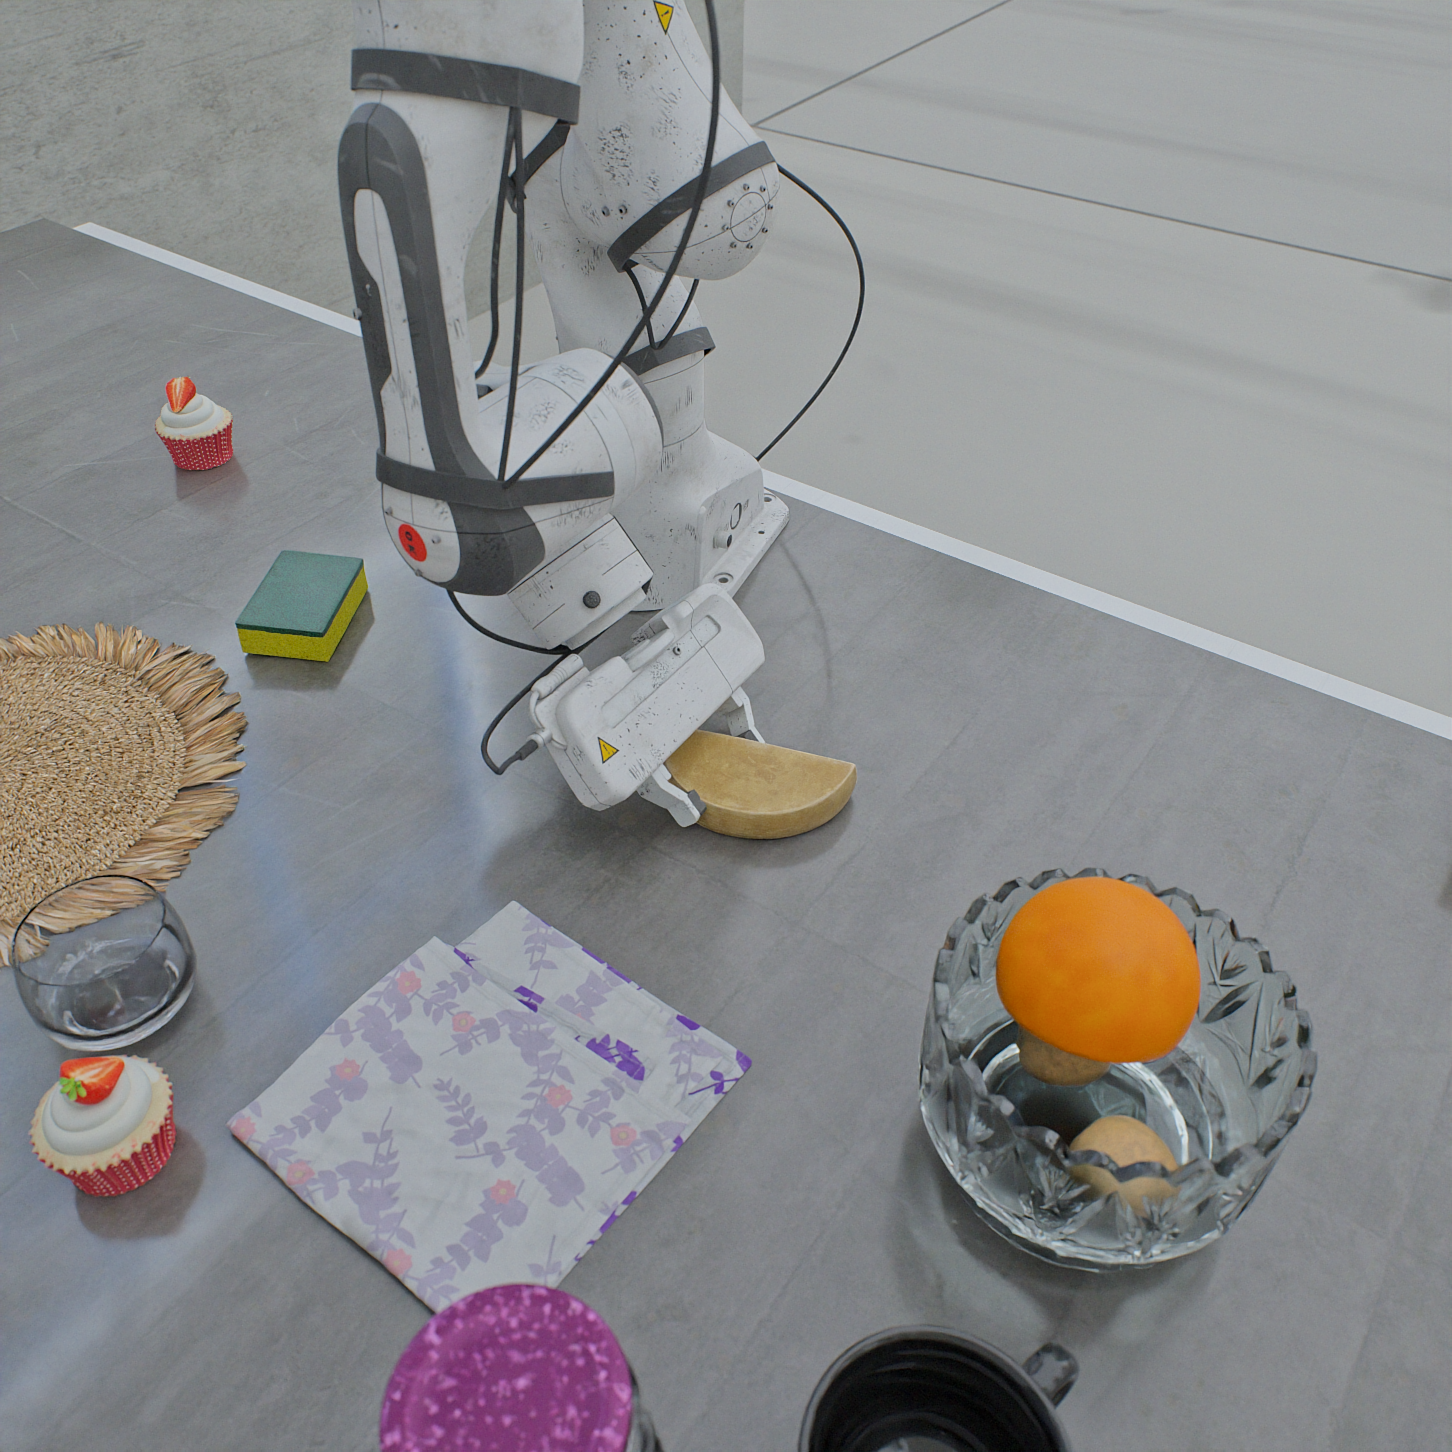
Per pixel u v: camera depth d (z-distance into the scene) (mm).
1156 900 656
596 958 810
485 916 836
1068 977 628
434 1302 643
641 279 970
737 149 823
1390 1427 612
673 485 1029
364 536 1160
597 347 951
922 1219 685
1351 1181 704
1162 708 993
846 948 818
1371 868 873
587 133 824
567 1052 755
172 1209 687
